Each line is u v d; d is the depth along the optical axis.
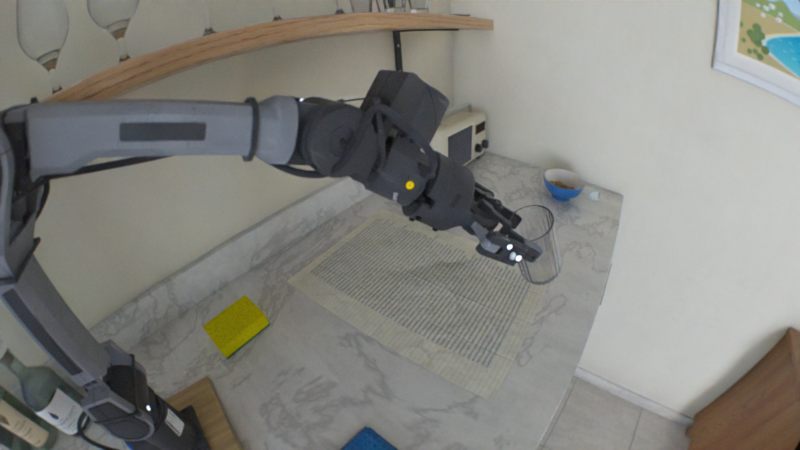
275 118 0.200
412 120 0.272
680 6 0.367
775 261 0.373
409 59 0.770
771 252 0.382
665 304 0.725
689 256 0.616
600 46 0.582
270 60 0.498
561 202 0.719
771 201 0.357
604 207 0.683
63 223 0.298
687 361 0.695
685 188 0.568
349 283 0.558
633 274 0.791
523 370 0.377
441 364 0.406
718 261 0.539
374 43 0.663
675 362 0.738
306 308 0.513
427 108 0.271
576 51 0.637
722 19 0.292
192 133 0.168
